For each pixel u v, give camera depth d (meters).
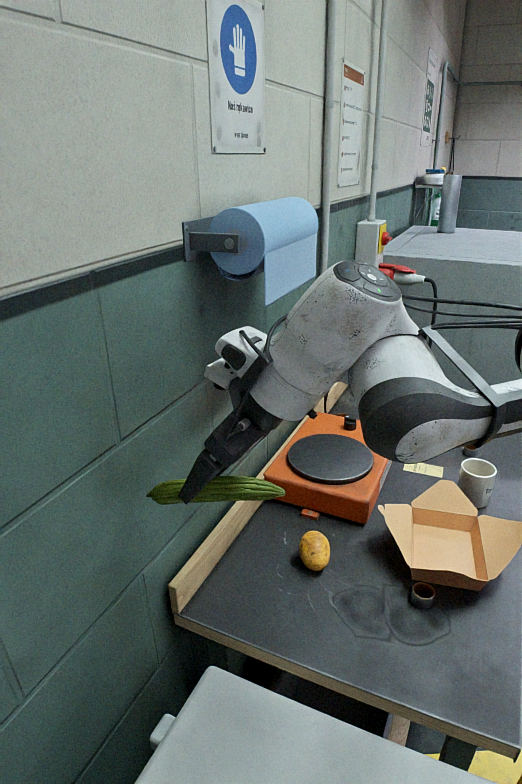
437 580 0.941
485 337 1.693
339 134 1.306
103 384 0.644
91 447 0.644
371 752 0.681
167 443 0.810
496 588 0.934
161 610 0.888
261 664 1.525
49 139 0.498
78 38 0.503
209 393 0.910
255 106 0.867
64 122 0.510
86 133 0.540
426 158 2.693
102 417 0.654
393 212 2.119
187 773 0.660
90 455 0.645
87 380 0.616
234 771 0.662
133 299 0.668
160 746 0.695
